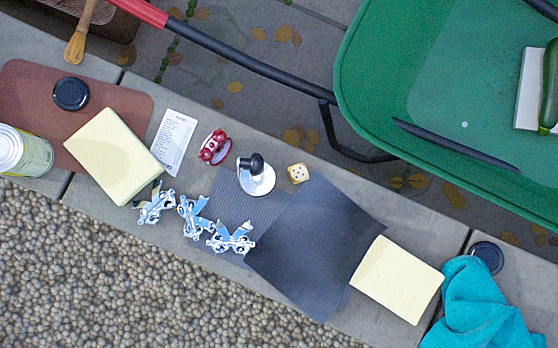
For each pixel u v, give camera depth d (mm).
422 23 1070
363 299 847
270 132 1428
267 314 1297
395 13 958
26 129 861
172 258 1305
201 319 1295
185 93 1434
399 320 845
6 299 1296
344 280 811
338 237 848
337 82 859
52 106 864
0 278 1299
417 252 853
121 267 1303
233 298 1299
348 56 875
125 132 830
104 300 1297
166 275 1302
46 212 1311
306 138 1428
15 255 1303
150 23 923
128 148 828
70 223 1310
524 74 1088
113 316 1294
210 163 818
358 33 877
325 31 1450
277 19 1451
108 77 871
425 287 817
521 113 1082
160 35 1446
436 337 827
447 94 1101
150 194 857
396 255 818
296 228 849
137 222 853
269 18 1451
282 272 843
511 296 850
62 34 1444
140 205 845
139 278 1301
